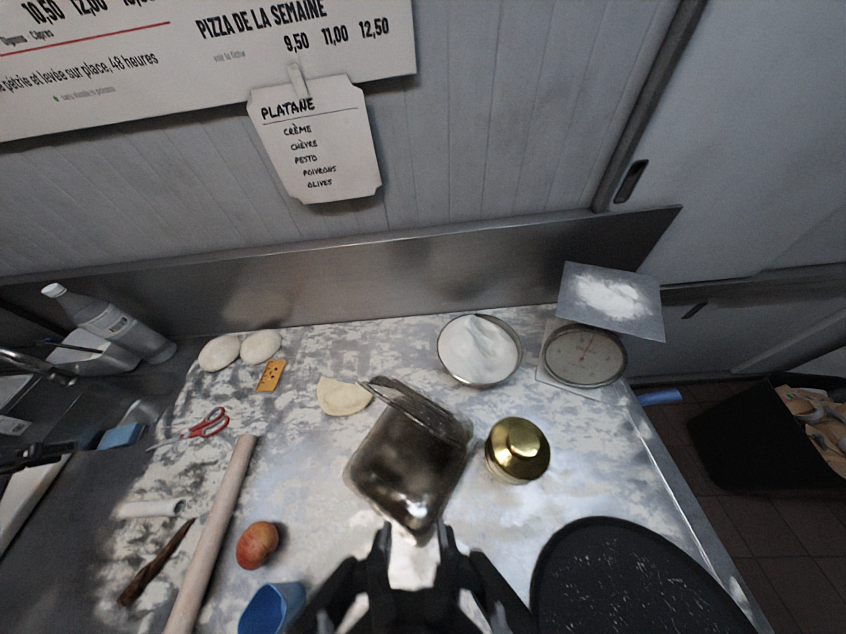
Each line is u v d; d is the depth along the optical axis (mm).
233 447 644
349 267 678
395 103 449
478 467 555
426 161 523
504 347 665
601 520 473
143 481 618
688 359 1252
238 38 377
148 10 354
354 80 416
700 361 1272
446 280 723
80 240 647
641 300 520
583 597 422
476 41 393
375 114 461
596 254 664
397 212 608
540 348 716
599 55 408
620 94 447
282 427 661
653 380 1375
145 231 632
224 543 524
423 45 395
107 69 399
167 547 514
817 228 682
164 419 715
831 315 993
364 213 608
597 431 571
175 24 365
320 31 373
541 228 600
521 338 743
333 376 737
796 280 780
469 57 406
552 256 665
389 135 486
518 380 665
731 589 410
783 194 582
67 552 546
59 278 686
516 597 147
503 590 151
